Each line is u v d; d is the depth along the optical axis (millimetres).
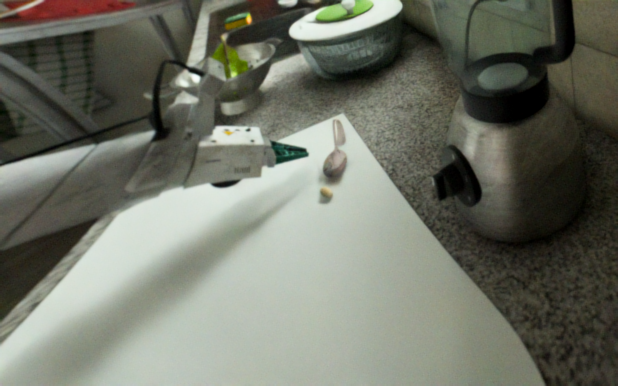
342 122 707
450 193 412
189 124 751
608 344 314
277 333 365
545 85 426
